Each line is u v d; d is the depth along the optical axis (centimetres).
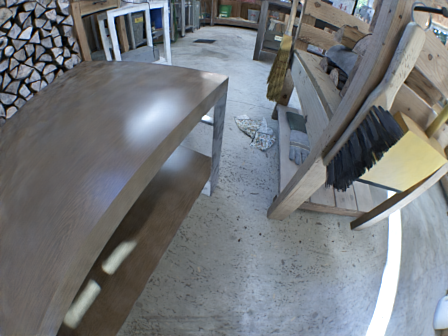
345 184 25.9
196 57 155.0
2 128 20.9
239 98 106.8
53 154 17.1
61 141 18.7
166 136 20.0
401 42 8.6
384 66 13.3
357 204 51.6
